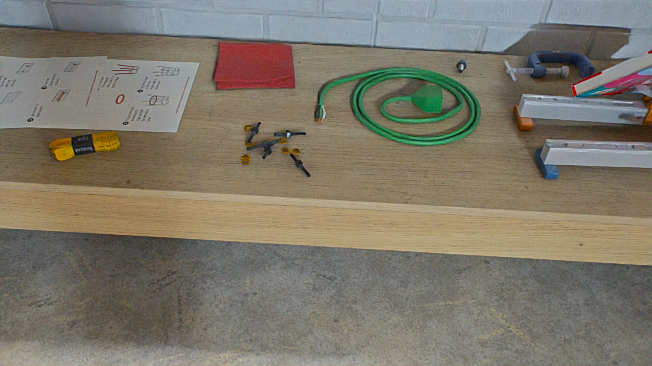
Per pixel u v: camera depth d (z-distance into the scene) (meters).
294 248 1.046
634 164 0.848
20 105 0.931
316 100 0.979
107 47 1.086
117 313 0.928
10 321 0.910
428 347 0.902
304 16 1.152
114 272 0.990
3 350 0.872
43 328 0.903
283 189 0.809
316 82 1.022
